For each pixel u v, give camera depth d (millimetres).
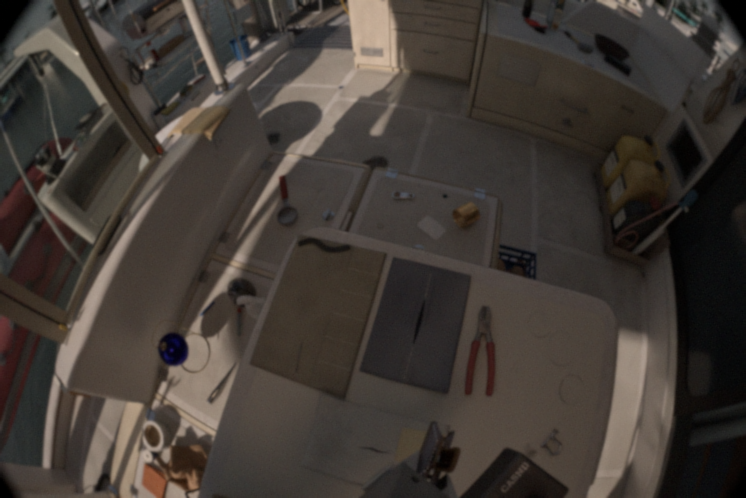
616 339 546
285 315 586
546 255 1399
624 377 1080
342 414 500
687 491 624
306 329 572
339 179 1082
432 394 509
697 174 892
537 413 473
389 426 487
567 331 538
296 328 574
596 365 498
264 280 923
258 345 561
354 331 565
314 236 665
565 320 549
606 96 1266
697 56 641
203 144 792
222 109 794
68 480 784
